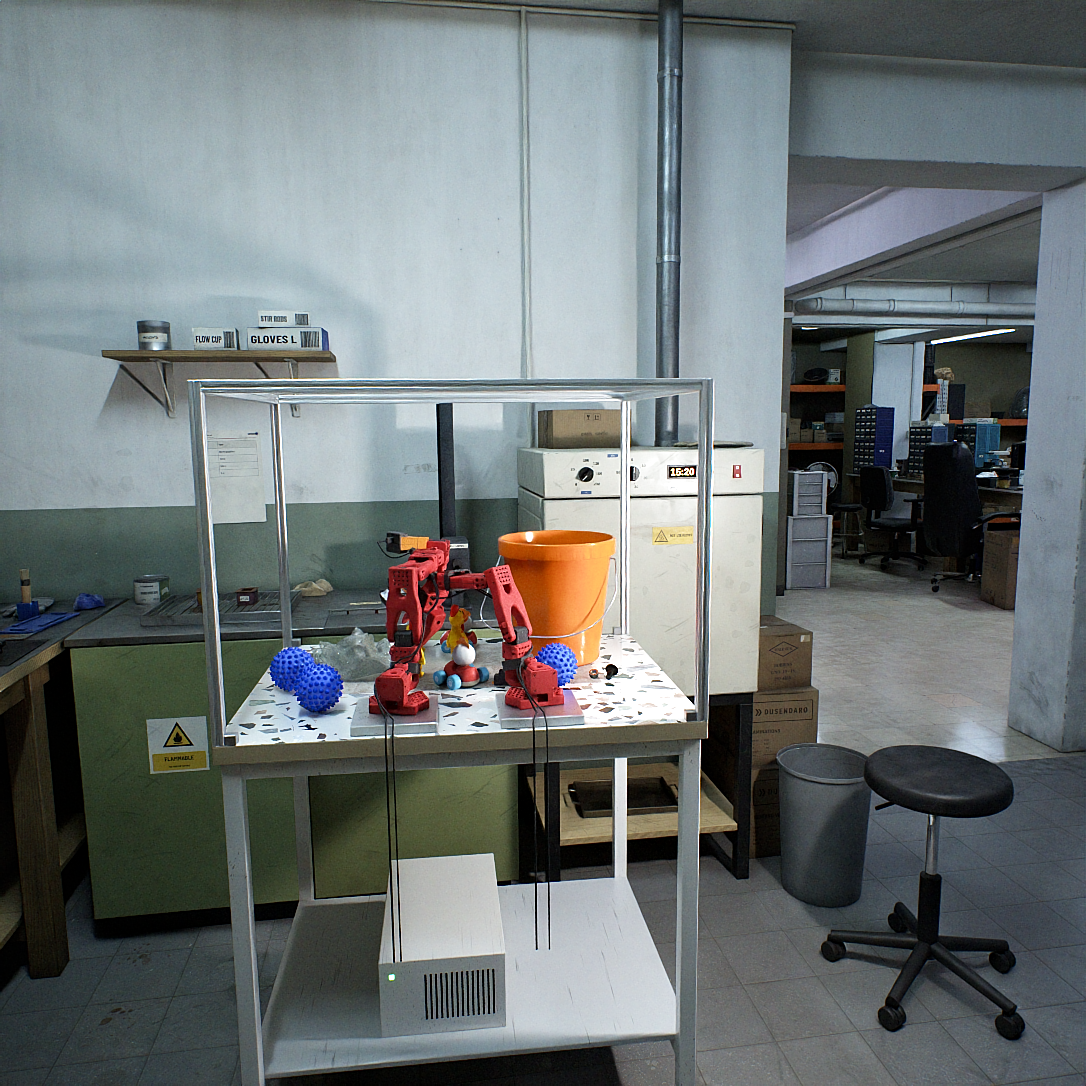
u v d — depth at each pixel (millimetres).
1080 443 3410
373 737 1438
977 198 3972
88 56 2490
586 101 2729
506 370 2805
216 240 2612
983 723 3931
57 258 2549
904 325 7918
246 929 1463
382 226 2683
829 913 2418
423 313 2738
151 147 2549
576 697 1639
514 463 2851
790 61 2815
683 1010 1585
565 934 1949
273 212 2627
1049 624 3607
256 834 2314
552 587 1782
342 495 2776
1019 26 2831
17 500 2622
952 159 3138
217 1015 2023
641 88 2751
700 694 1492
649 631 2415
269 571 2771
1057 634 3564
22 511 2629
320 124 2614
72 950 2283
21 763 2086
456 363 2776
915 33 2874
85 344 2593
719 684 2471
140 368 2627
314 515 2770
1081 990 2080
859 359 9708
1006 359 11116
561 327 2814
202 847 2296
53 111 2495
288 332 2524
